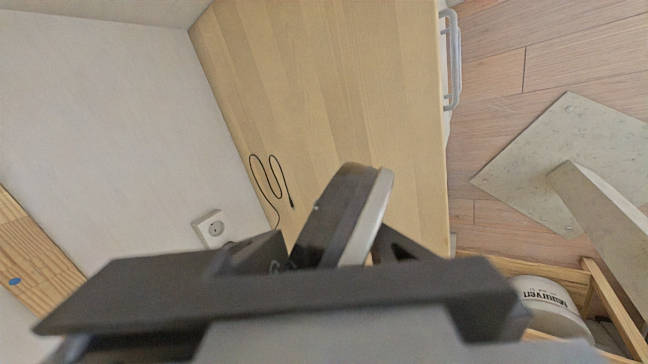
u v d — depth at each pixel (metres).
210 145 0.525
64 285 0.320
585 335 0.829
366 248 0.071
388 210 0.393
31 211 0.308
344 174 0.094
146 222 0.419
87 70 0.355
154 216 0.430
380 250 0.073
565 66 0.756
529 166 0.929
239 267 0.054
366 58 0.297
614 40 0.677
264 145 0.508
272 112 0.444
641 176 0.764
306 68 0.355
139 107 0.411
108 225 0.375
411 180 0.341
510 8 0.766
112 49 0.380
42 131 0.316
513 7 0.762
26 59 0.305
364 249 0.071
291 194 0.536
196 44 0.481
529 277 1.023
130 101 0.400
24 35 0.304
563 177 0.813
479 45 0.854
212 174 0.528
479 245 1.224
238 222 0.587
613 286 0.963
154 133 0.431
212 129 0.529
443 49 0.501
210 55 0.471
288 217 0.592
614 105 0.734
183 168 0.474
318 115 0.384
